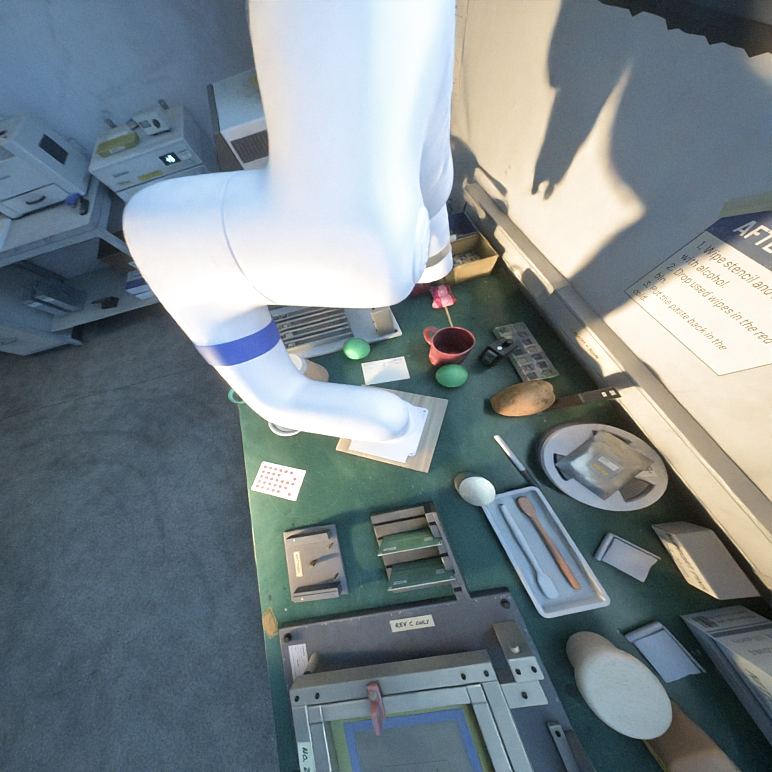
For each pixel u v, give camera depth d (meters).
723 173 0.239
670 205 0.285
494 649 0.353
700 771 0.257
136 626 1.110
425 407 0.503
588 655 0.313
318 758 0.302
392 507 0.456
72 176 1.117
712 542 0.340
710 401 0.322
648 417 0.381
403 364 0.559
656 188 0.290
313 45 0.072
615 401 0.465
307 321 0.614
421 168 0.138
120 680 1.045
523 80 0.391
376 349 0.585
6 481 1.521
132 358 1.732
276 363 0.230
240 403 0.592
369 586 0.417
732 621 0.321
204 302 0.148
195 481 1.319
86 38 0.954
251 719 0.932
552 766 0.306
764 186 0.220
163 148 1.035
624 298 0.375
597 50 0.292
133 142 1.048
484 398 0.502
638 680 0.293
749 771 0.291
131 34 0.966
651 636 0.337
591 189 0.359
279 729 0.370
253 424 0.565
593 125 0.326
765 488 0.304
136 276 1.577
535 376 0.494
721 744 0.301
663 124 0.265
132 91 1.102
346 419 0.235
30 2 0.866
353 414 0.233
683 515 0.385
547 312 0.502
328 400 0.243
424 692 0.308
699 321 0.300
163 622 1.099
